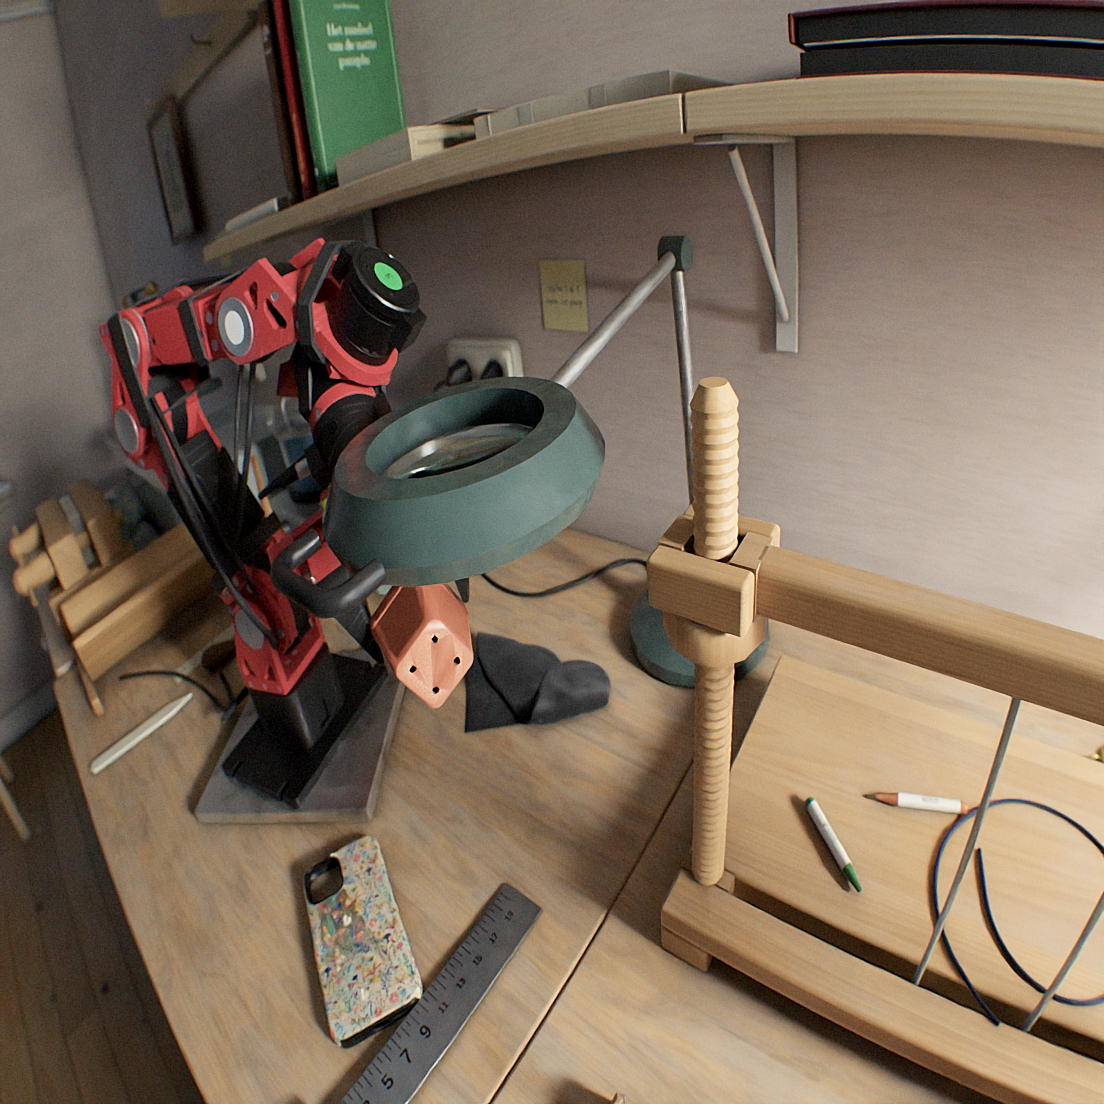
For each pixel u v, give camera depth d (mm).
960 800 391
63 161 1926
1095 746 435
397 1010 380
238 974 413
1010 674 207
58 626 920
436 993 393
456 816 526
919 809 396
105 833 533
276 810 528
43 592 1054
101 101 1631
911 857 368
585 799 522
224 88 1083
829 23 287
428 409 359
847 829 399
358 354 395
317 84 628
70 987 1226
